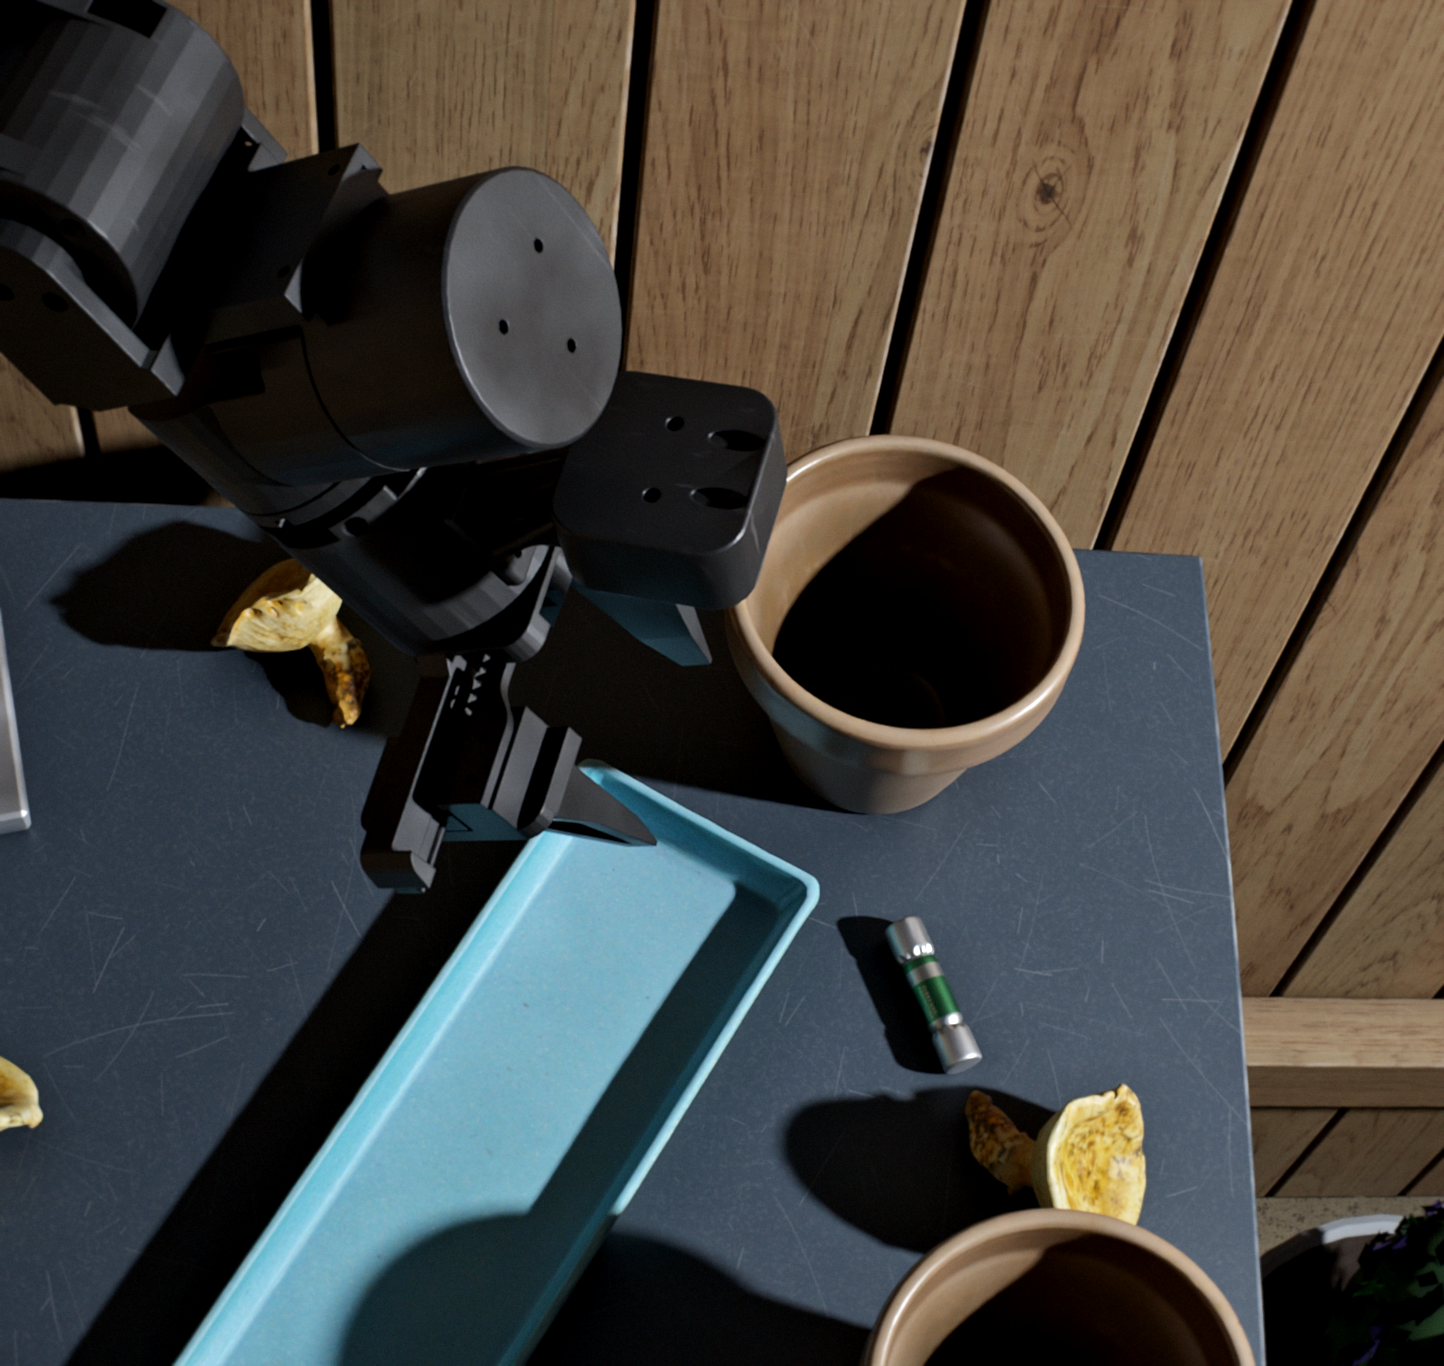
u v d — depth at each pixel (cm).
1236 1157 83.5
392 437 56.1
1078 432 100.0
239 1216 79.8
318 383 55.8
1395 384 96.8
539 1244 79.8
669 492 59.5
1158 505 104.4
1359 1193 183.0
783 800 88.6
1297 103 83.0
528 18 80.2
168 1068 82.0
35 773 86.7
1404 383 96.7
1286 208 87.8
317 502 60.6
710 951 85.1
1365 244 89.4
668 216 88.9
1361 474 102.2
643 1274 80.1
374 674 89.7
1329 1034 148.6
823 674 90.3
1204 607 93.9
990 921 87.0
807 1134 82.8
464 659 66.9
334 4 79.5
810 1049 84.3
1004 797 89.4
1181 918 87.7
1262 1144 172.9
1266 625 112.6
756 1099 83.3
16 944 83.6
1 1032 82.1
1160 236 89.4
